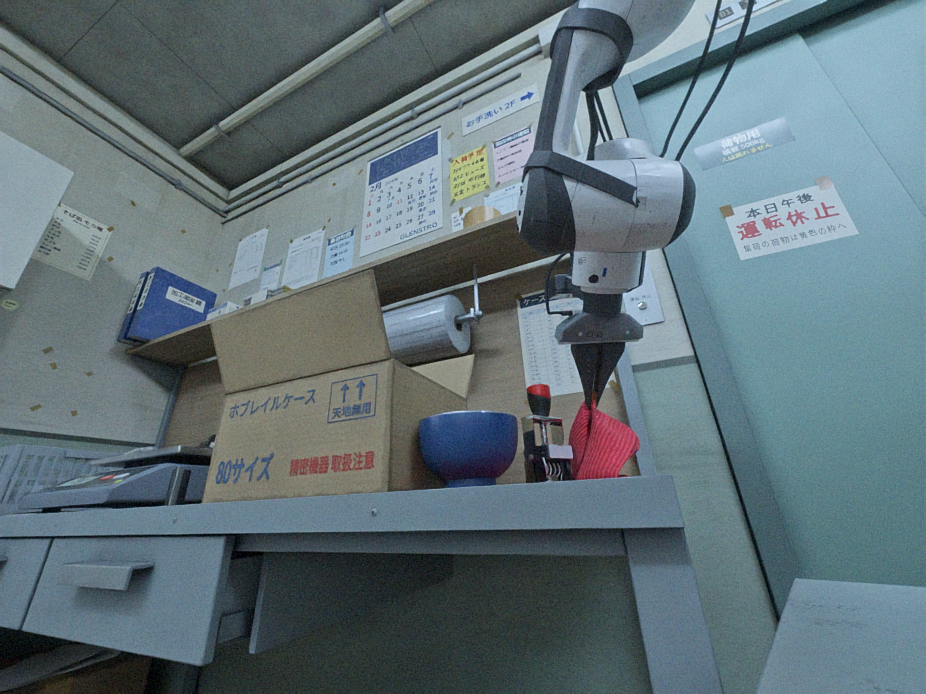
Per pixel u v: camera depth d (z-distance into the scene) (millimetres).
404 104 1609
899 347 699
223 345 586
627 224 377
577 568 768
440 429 438
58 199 1190
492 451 430
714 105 1040
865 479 658
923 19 901
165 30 1423
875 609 171
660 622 244
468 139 1390
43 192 1160
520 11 1411
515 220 881
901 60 891
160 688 1123
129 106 1680
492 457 431
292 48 1495
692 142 1030
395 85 1641
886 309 727
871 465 661
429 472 506
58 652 1034
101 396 1417
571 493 274
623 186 366
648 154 408
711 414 760
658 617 246
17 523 622
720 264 888
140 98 1650
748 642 625
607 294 502
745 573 656
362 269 1039
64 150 1469
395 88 1652
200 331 1347
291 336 534
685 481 740
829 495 671
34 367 1272
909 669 113
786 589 619
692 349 817
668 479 251
